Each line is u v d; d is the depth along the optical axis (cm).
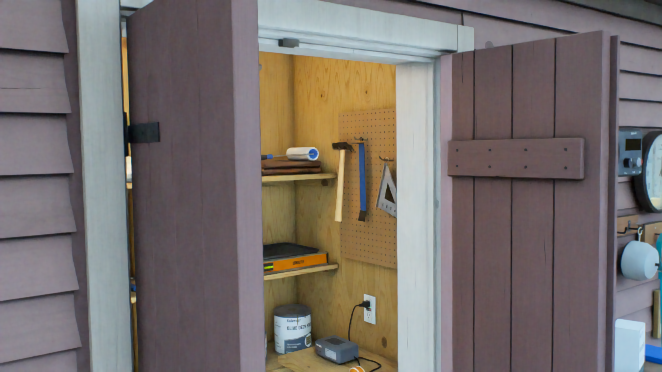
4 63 95.6
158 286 97.6
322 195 268.1
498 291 144.7
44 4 98.8
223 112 74.1
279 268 244.8
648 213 233.6
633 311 227.5
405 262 174.5
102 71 101.4
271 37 128.1
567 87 128.8
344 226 252.5
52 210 100.4
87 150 100.4
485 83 144.4
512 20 175.6
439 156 161.8
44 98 98.7
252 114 73.2
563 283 131.9
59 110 99.9
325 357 237.3
